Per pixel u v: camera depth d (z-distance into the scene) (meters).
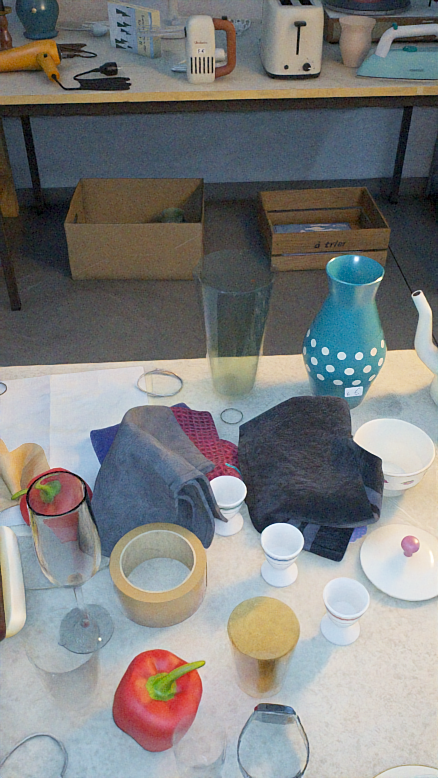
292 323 2.469
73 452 0.962
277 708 0.663
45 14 2.407
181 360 1.115
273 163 3.096
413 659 0.739
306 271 2.727
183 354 2.337
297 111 2.959
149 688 0.648
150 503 0.808
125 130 2.961
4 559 0.784
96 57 2.309
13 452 0.876
